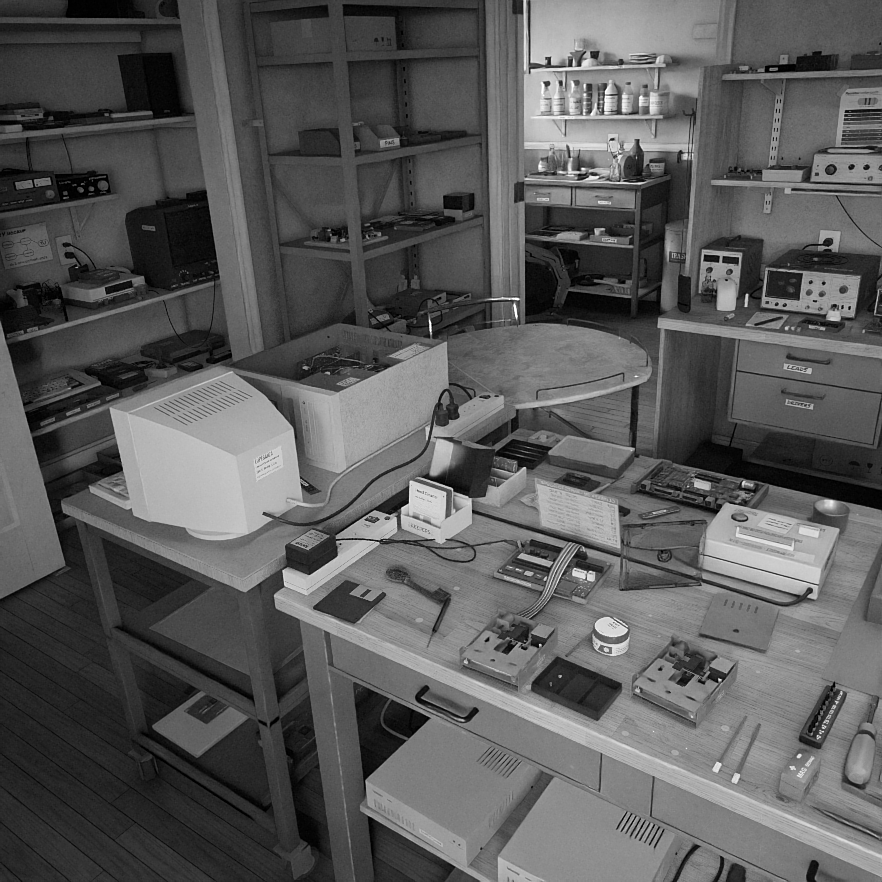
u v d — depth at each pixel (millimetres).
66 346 3660
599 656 1296
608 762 1197
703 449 3241
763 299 2867
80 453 3807
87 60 3477
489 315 4064
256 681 1590
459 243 4048
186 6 3020
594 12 5475
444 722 1384
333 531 1642
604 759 1199
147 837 1951
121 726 2288
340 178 3727
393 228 3678
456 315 3842
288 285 3603
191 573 1599
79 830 1978
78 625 2721
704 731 1143
